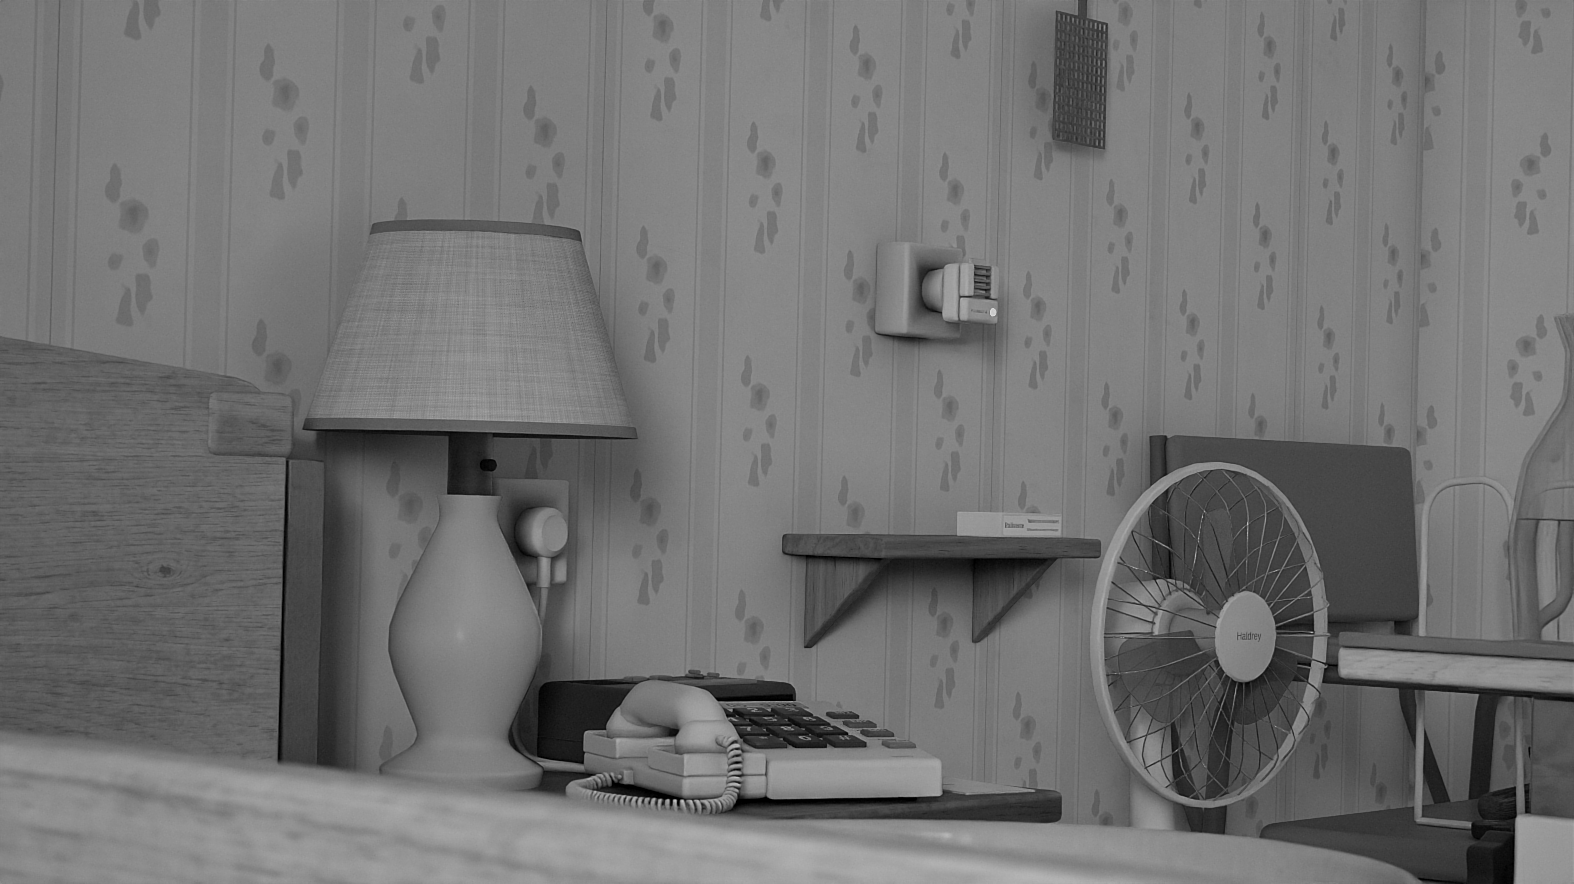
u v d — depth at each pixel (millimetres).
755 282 2656
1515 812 3048
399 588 2353
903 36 2804
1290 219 3302
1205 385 3182
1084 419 3022
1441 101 3499
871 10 2770
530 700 2459
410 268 2170
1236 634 2689
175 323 2191
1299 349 3318
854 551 2628
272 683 2106
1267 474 3166
